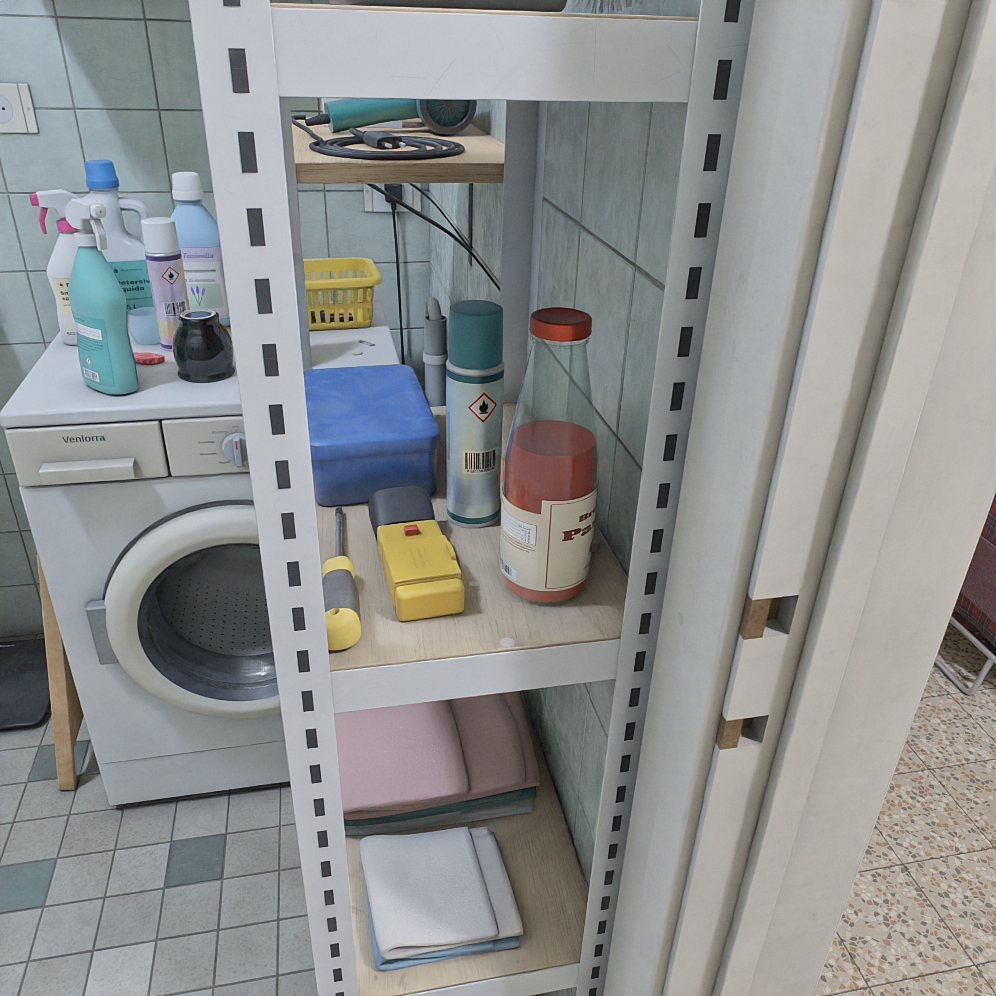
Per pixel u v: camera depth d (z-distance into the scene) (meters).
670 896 0.683
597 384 0.787
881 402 0.463
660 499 0.604
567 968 0.874
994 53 0.381
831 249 0.425
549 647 0.656
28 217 1.662
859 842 0.686
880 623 0.565
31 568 2.028
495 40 0.442
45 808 1.659
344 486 0.820
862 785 0.649
